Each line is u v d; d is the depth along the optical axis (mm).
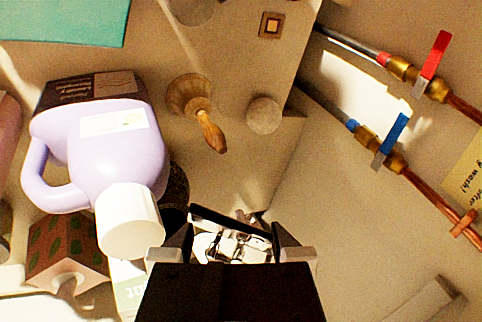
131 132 257
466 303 306
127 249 216
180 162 536
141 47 365
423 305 362
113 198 211
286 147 649
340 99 529
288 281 118
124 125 261
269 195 745
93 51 336
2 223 360
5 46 271
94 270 433
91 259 444
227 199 675
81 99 290
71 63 331
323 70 561
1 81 293
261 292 112
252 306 105
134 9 327
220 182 625
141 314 98
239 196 689
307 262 132
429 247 377
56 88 305
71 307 512
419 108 384
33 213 444
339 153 544
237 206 712
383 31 422
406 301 391
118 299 373
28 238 436
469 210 309
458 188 334
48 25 204
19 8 182
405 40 388
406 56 391
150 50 374
